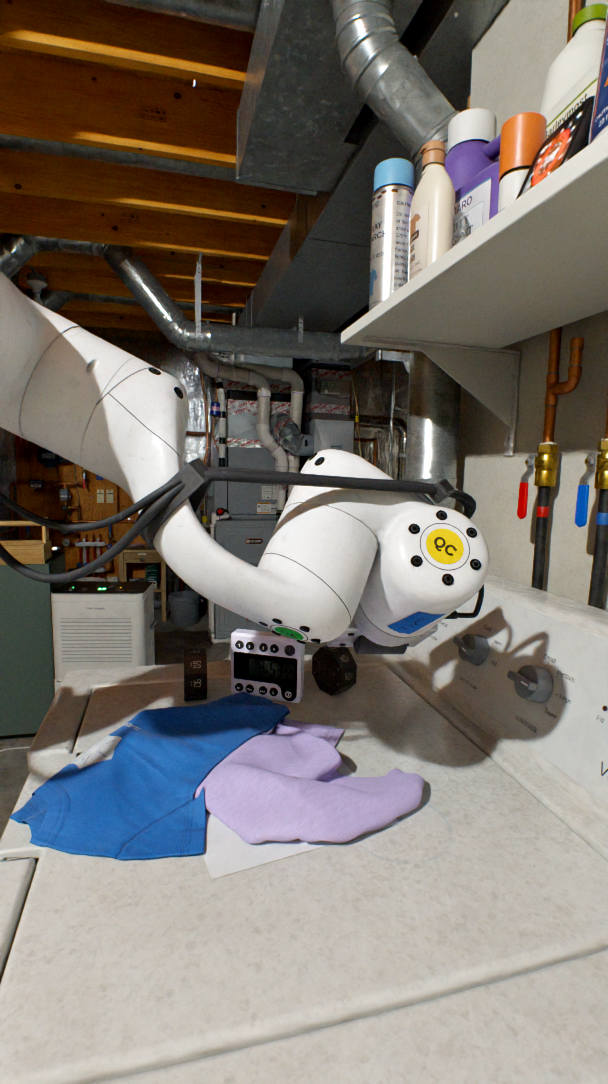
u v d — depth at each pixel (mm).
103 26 1314
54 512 4259
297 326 3068
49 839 437
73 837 441
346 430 3652
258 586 316
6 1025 288
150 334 4234
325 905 382
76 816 459
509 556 938
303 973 328
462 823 478
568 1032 291
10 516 4198
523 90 871
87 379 314
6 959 339
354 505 352
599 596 701
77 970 324
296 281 2339
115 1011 299
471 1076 269
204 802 481
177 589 4623
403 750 606
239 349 2846
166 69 1377
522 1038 288
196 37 1373
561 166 386
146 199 2121
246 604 330
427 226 661
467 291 615
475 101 1008
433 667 791
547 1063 275
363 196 1597
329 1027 295
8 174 1983
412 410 1018
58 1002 303
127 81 1694
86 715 674
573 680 548
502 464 954
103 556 333
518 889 400
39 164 2005
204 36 1378
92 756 540
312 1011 304
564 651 570
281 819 442
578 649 553
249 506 3853
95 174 2061
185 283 3331
